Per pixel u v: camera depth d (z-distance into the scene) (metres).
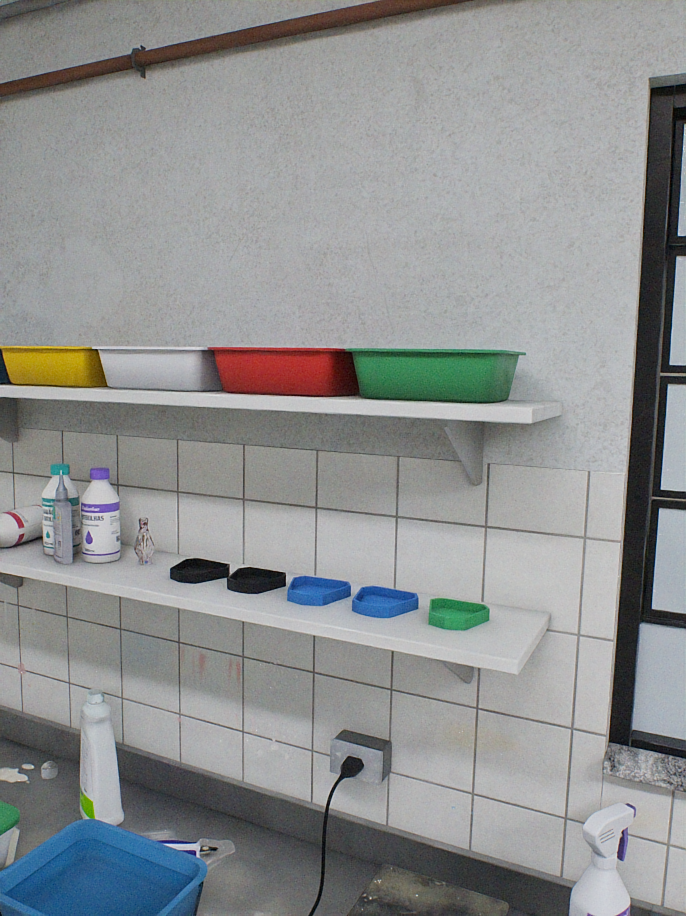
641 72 1.020
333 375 1.081
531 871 1.186
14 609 1.676
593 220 1.068
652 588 1.147
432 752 1.254
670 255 1.090
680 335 1.098
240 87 1.300
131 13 1.386
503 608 1.154
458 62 1.129
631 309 1.057
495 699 1.196
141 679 1.527
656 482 1.129
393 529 1.245
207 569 1.326
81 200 1.483
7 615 1.689
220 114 1.323
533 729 1.173
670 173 1.067
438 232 1.170
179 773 1.483
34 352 1.309
